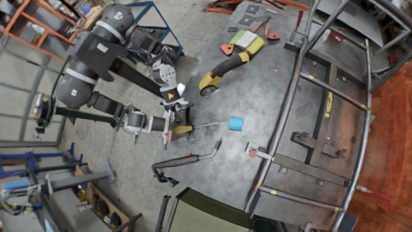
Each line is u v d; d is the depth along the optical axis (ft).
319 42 1.686
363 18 4.620
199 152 1.450
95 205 3.175
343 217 0.997
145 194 4.084
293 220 1.307
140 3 2.286
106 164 4.215
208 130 1.488
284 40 1.681
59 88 0.484
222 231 1.513
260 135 1.473
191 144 1.465
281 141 1.460
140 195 4.072
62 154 3.641
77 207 2.778
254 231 2.087
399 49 4.835
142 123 0.912
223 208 1.857
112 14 0.639
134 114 0.881
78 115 2.621
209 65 1.620
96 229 2.683
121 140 4.426
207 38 5.092
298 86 1.561
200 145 1.462
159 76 0.892
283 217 1.318
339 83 1.571
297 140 1.329
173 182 1.553
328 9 4.595
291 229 3.855
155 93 1.770
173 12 5.548
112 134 4.472
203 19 5.329
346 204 1.039
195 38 5.114
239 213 1.870
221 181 1.398
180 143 1.467
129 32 0.859
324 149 1.308
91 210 3.218
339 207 1.040
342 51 1.667
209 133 1.482
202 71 1.607
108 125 4.542
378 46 5.169
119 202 3.986
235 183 1.394
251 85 1.566
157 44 1.174
